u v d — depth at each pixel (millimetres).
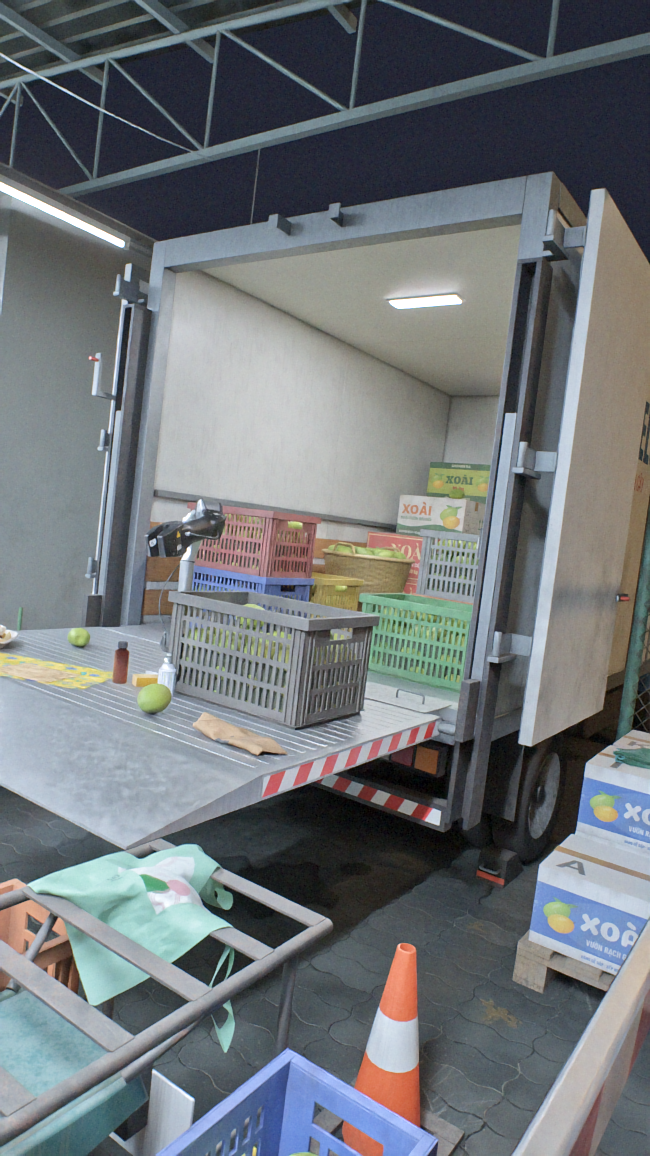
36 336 4076
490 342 4130
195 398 3569
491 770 2918
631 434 2783
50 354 4161
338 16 4550
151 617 3525
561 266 2448
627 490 2843
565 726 2568
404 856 3143
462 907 2752
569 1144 521
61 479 4329
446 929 2579
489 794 2921
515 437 2229
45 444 4213
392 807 2631
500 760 2897
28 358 4055
